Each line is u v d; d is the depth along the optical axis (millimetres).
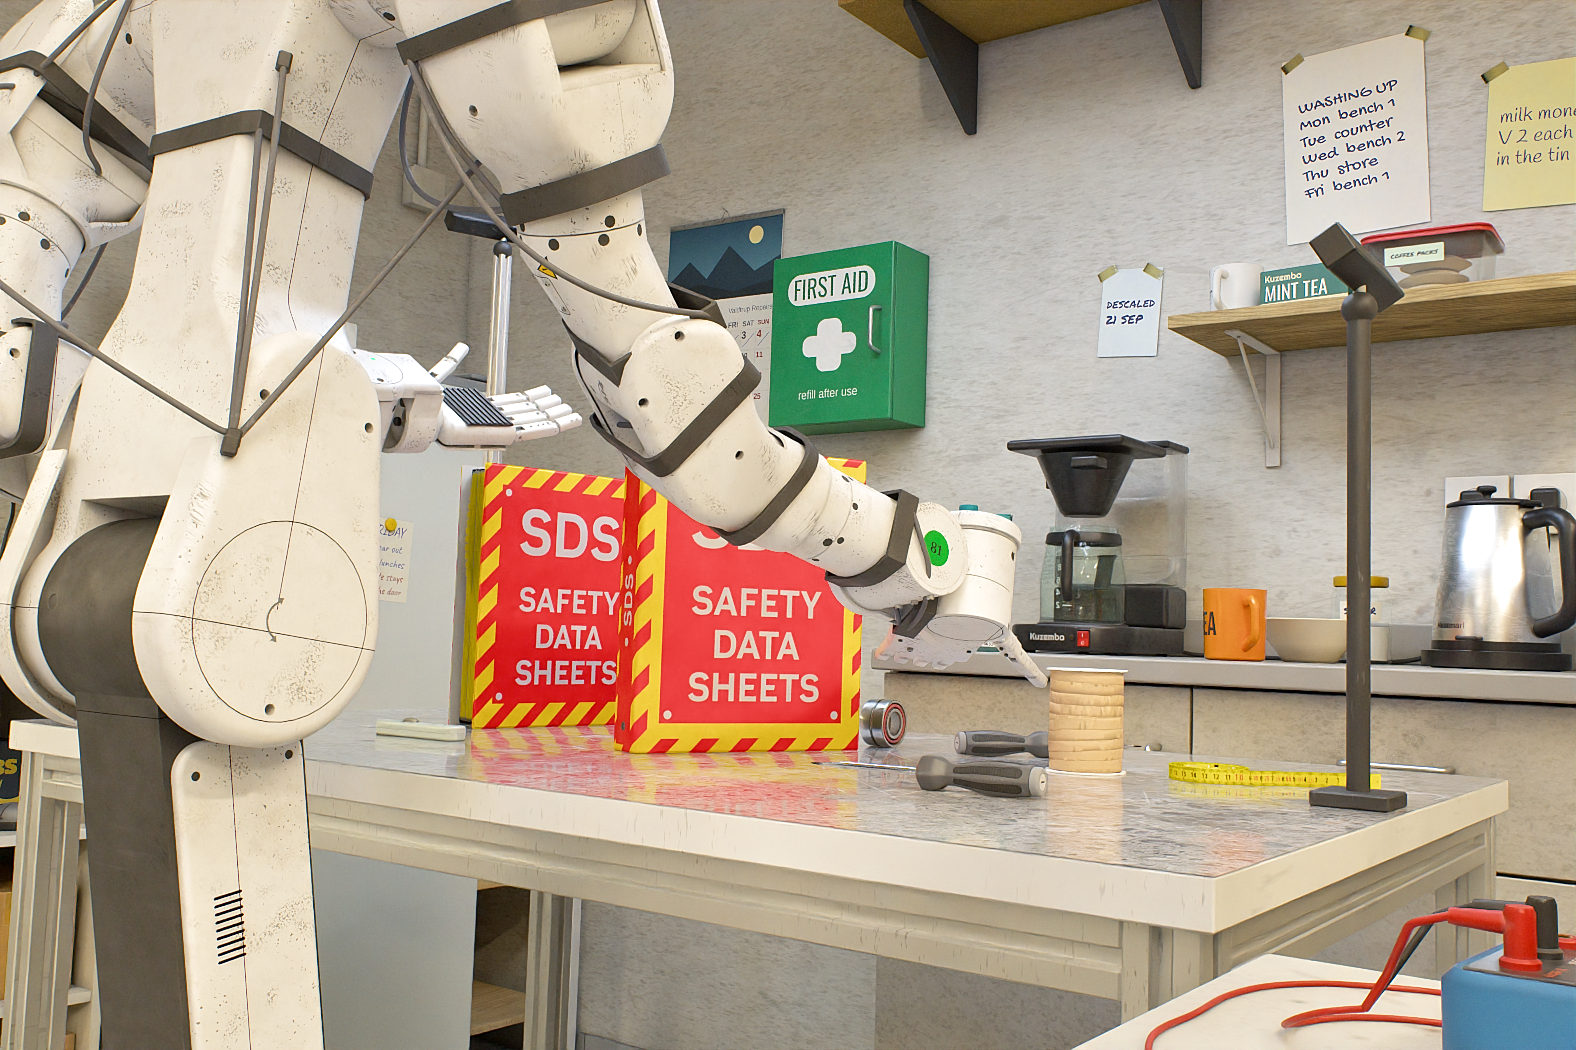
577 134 876
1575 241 1985
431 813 1129
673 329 951
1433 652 1805
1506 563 1766
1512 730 1528
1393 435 2109
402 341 3232
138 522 937
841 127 2767
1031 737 1495
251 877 923
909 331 2558
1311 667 1632
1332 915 978
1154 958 786
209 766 900
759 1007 2711
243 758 920
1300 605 2169
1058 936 815
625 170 914
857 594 1176
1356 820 1029
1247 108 2283
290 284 954
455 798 1113
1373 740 1611
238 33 958
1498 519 1778
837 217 2755
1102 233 2417
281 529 884
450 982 2515
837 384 2570
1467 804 1263
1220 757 1579
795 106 2840
